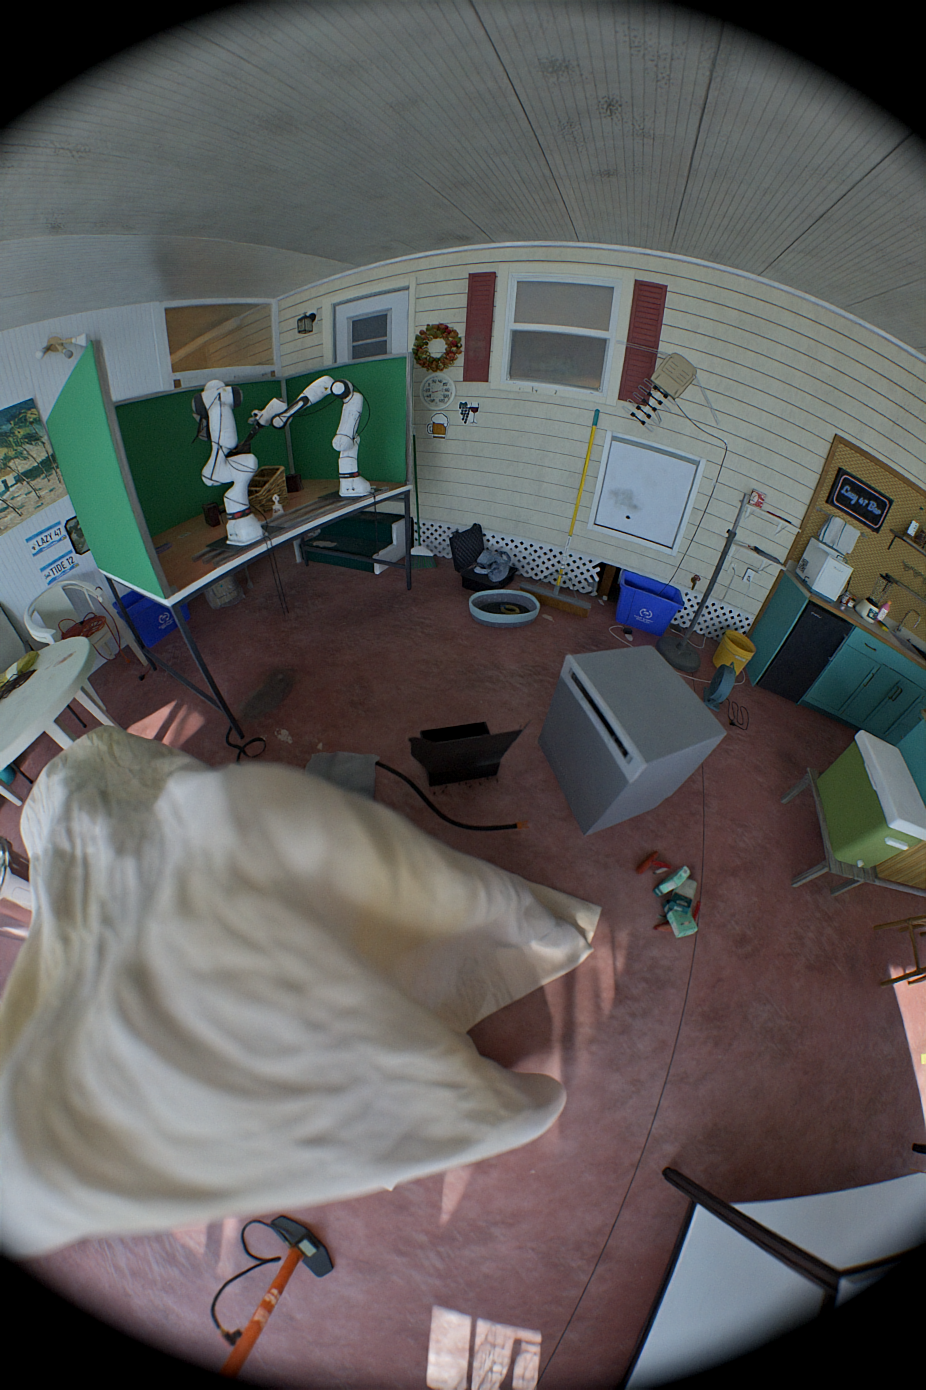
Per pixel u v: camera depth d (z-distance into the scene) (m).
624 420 1.870
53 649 1.055
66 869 0.356
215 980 0.200
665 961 0.958
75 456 0.732
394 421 1.923
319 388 1.359
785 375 1.070
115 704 1.736
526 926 0.933
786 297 0.706
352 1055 0.251
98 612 1.877
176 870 0.292
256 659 2.122
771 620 2.049
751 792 1.507
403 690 1.976
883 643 1.346
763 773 1.596
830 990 0.658
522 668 2.162
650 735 1.065
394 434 1.991
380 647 2.250
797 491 1.523
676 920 1.015
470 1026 0.828
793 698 2.017
